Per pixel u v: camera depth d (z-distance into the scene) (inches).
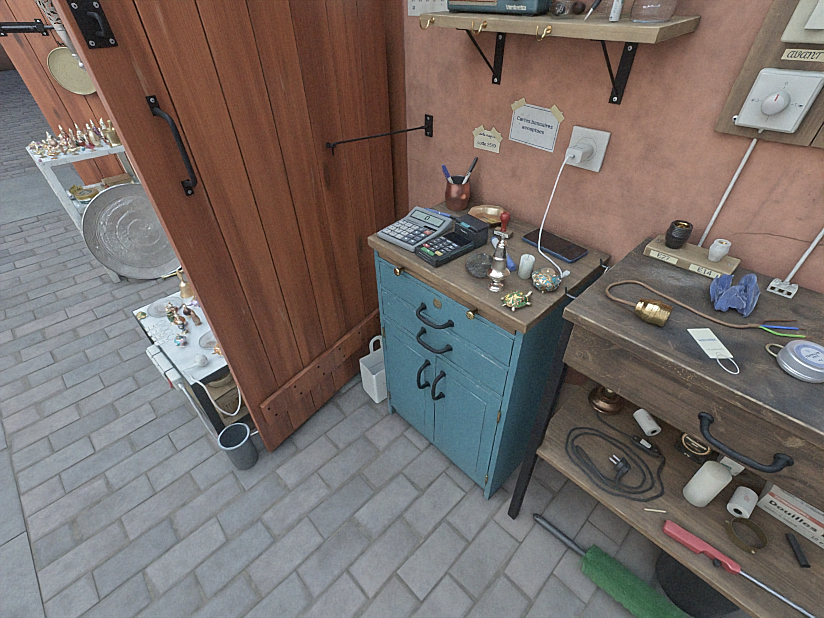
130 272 87.11
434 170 50.96
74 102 85.04
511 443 46.66
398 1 43.33
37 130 175.55
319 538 48.61
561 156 38.26
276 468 55.66
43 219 113.31
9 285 89.53
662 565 44.06
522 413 43.97
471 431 46.04
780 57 25.18
